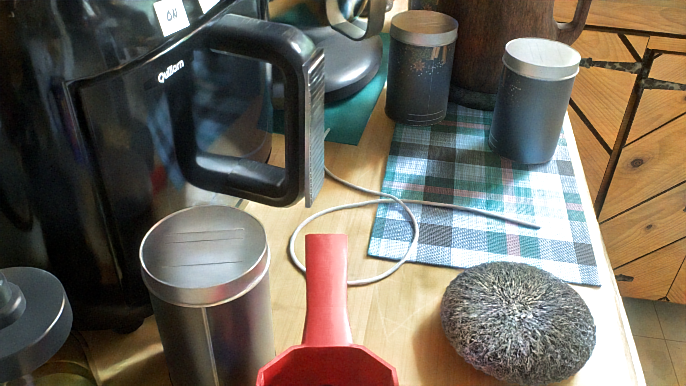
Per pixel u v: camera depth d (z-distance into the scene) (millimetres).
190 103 338
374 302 409
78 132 280
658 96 1184
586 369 366
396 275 431
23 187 290
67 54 260
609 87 1192
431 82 574
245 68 403
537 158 546
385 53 757
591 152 1285
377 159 556
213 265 293
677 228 1356
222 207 331
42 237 310
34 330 257
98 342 375
